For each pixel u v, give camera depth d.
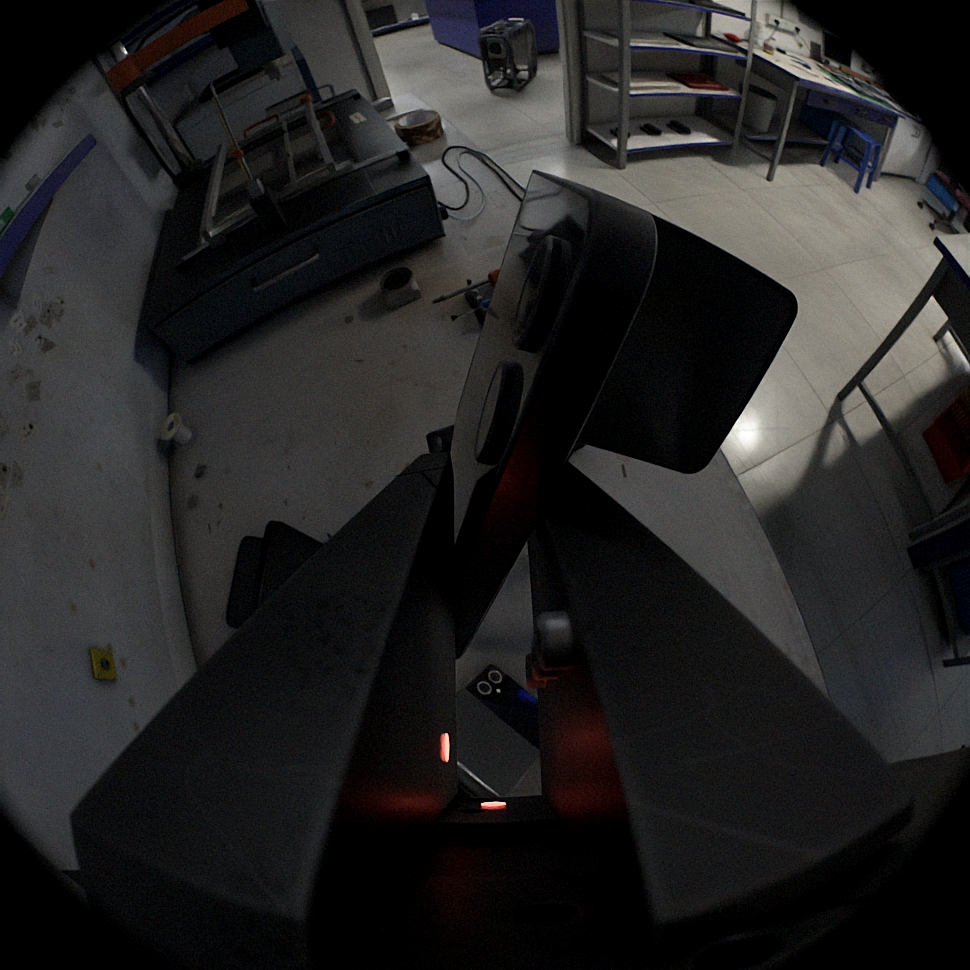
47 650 0.246
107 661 0.313
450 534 0.095
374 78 1.252
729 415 0.200
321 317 0.613
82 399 0.405
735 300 0.162
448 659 0.078
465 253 0.614
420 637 0.053
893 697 0.848
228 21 0.408
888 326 1.273
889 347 0.877
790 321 0.163
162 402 0.604
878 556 1.019
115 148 0.491
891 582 0.980
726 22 1.060
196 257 0.543
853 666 0.930
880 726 0.828
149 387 0.574
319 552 0.055
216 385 0.605
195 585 0.499
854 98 0.947
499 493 0.073
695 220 1.570
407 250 0.618
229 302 0.554
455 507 0.118
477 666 0.425
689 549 0.431
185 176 0.658
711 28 1.126
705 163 1.729
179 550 0.519
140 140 0.596
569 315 0.053
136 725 0.317
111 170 0.487
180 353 0.592
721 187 1.645
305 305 0.629
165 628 0.440
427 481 0.081
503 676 0.407
